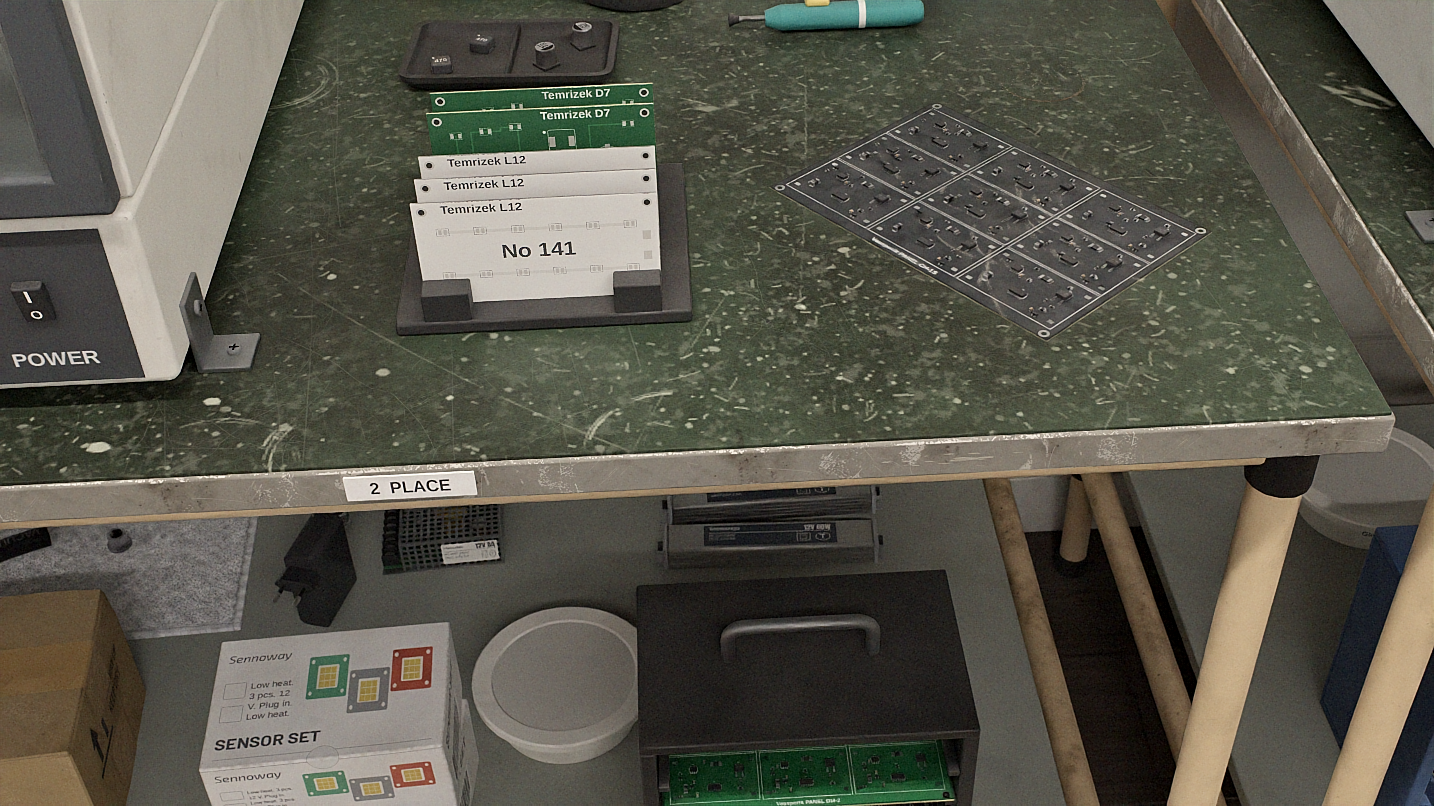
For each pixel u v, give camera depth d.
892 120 0.974
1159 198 0.901
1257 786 1.271
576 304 0.824
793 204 0.906
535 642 1.347
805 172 0.931
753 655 1.124
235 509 0.757
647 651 1.129
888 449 0.753
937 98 0.994
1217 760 0.957
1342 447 0.766
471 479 0.750
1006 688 1.353
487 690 1.307
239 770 1.126
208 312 0.840
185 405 0.782
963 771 1.095
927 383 0.781
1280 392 0.769
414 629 1.218
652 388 0.783
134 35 0.730
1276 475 0.811
